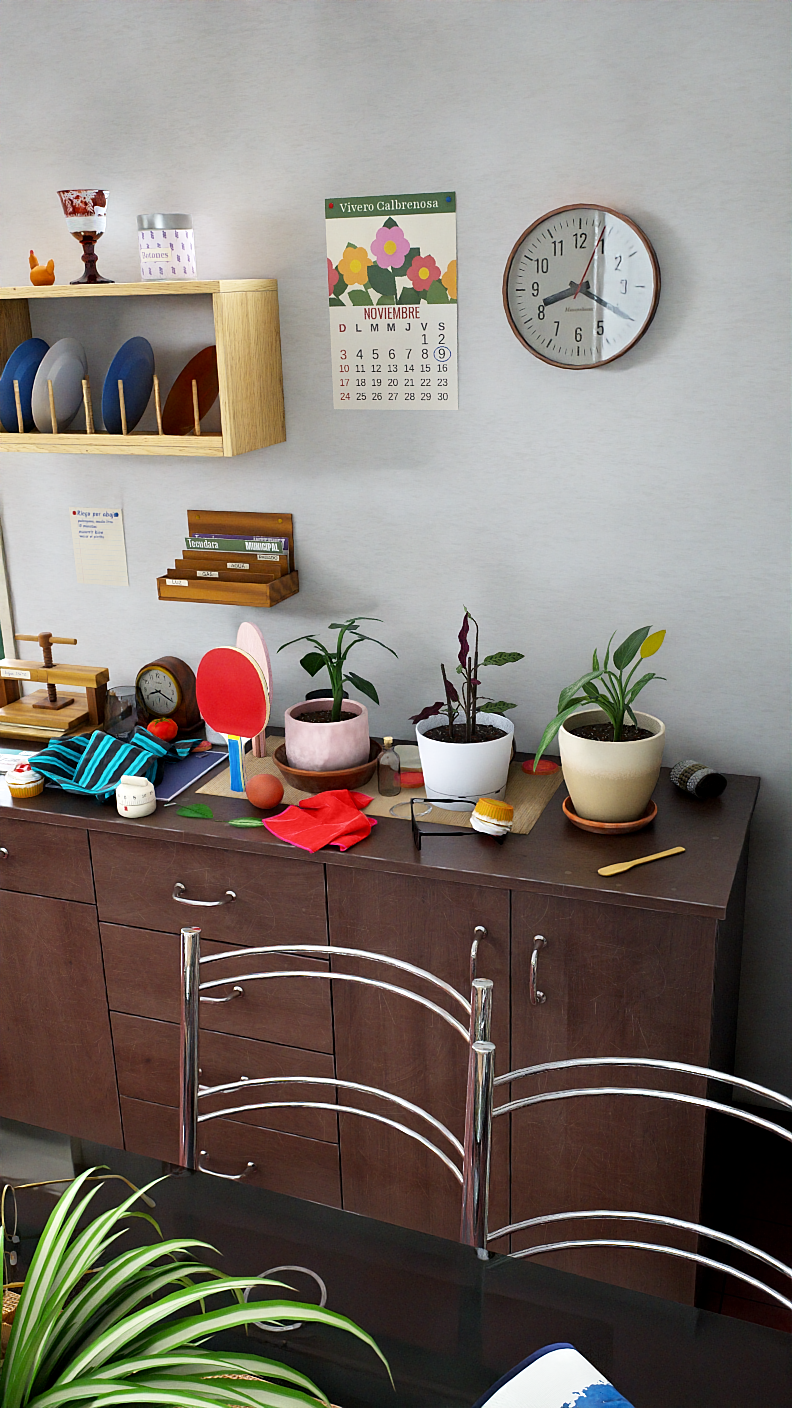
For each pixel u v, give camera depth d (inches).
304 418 91.60
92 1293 35.70
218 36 85.23
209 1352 34.76
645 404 82.70
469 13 79.15
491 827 76.72
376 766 86.53
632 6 75.78
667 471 83.53
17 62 91.00
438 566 91.44
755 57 74.30
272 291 88.46
